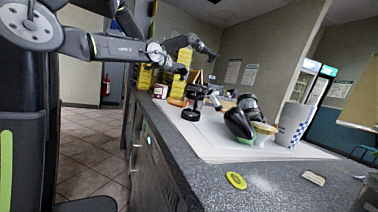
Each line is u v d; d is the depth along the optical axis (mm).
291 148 619
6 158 465
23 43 298
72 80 3012
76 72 2999
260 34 4043
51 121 562
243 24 4627
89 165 1557
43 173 559
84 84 3105
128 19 747
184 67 623
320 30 4245
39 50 314
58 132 638
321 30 4260
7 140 454
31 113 461
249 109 660
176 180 353
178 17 4773
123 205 1197
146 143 690
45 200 626
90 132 2234
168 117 701
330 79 3892
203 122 736
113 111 3398
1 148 455
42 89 489
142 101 959
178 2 4311
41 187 569
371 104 3503
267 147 578
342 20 3911
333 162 602
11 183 489
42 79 483
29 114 454
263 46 3921
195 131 583
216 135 587
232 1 3735
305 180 416
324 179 436
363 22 3776
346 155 3734
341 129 3830
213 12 4448
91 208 874
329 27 4243
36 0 294
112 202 928
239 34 4732
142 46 481
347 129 3752
